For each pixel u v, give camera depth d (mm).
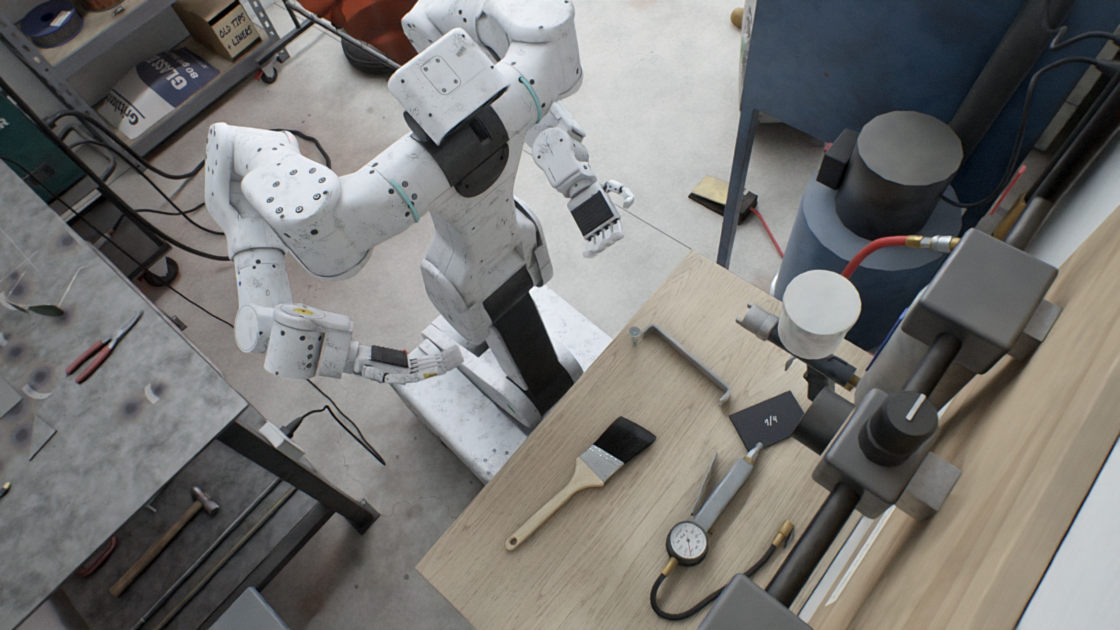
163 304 2644
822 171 1334
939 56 1293
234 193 1107
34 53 2454
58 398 1433
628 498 1198
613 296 2426
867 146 1220
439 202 990
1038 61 1182
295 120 3034
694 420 1249
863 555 727
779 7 1449
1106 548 288
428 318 2474
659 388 1286
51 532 1295
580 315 1978
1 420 1424
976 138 1307
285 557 1889
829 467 555
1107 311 451
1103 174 1146
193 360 1438
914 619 401
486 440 1830
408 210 953
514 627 1122
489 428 1845
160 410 1391
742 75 2621
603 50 3012
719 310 1348
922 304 606
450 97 864
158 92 2939
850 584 687
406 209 950
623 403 1281
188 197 2893
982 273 609
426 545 2095
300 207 901
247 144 1050
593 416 1276
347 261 980
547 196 2670
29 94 2861
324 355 1042
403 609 2016
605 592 1130
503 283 1366
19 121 2040
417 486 2186
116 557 1937
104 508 1305
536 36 1012
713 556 1137
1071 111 2307
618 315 2388
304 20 3142
